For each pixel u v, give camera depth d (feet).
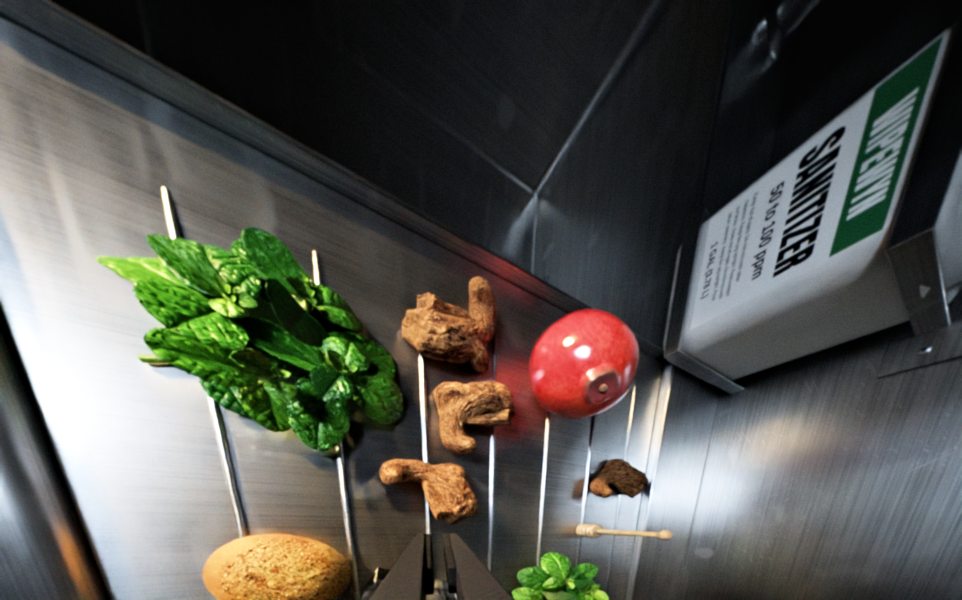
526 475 0.932
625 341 0.648
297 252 0.548
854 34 0.883
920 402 0.854
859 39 0.876
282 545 0.577
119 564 0.535
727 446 1.282
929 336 0.823
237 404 0.545
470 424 0.746
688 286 0.901
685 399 1.171
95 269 0.444
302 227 0.543
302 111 1.075
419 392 0.714
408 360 0.684
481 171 1.404
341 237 0.573
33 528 0.452
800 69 0.983
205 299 0.436
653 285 1.102
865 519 0.968
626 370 0.683
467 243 0.653
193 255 0.411
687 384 1.153
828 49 0.928
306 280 0.502
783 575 1.165
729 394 1.255
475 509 0.772
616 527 1.213
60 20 0.368
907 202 0.560
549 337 0.661
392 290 0.635
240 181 0.492
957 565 0.832
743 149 0.987
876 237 0.606
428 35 1.053
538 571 1.013
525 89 1.180
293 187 0.524
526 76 1.145
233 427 0.564
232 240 0.504
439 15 1.011
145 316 0.479
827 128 0.641
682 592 1.526
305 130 1.091
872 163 0.596
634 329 1.185
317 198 0.543
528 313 0.801
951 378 0.808
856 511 0.983
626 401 1.070
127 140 0.430
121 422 0.494
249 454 0.586
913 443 0.872
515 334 0.797
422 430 0.737
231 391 0.539
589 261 1.331
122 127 0.425
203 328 0.414
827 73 0.935
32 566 0.459
